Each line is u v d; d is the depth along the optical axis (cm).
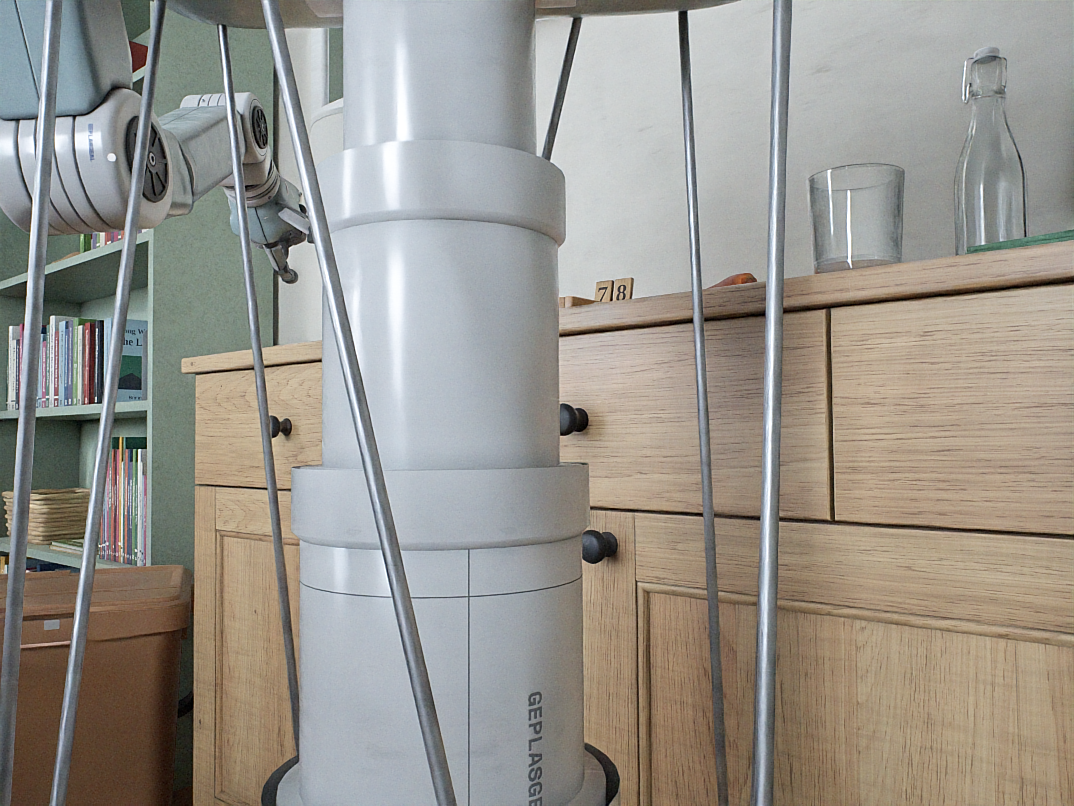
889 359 66.3
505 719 38.0
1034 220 98.2
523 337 40.5
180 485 178.1
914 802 65.1
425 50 40.3
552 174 42.1
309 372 115.7
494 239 39.7
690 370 77.7
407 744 37.2
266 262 194.5
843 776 68.7
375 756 37.5
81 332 210.7
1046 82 97.7
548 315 42.2
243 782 125.4
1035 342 59.9
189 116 76.9
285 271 101.5
